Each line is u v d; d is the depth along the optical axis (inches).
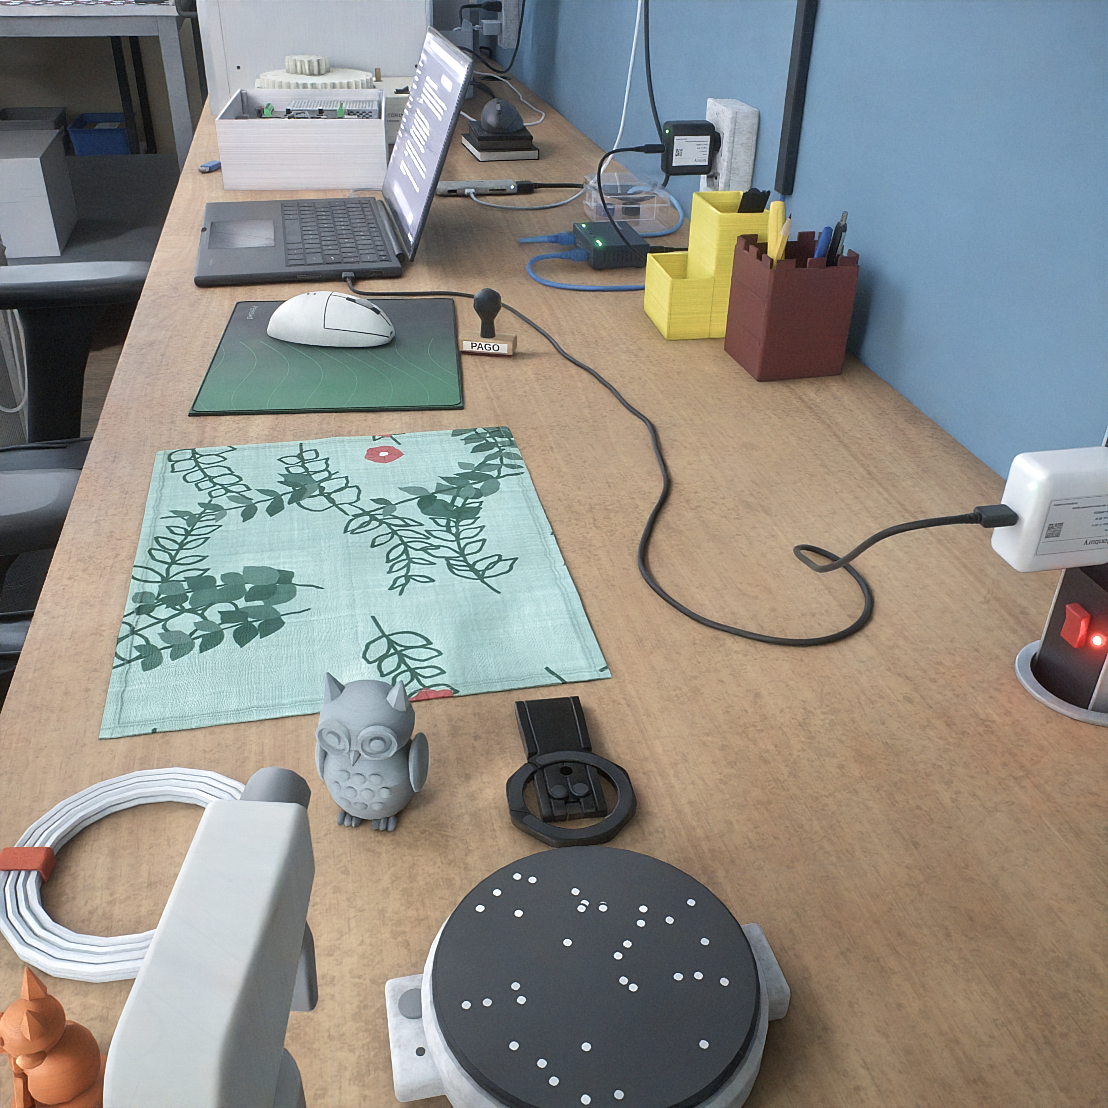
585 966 15.26
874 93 36.02
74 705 21.65
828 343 36.50
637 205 54.41
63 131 178.68
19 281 49.92
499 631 23.98
